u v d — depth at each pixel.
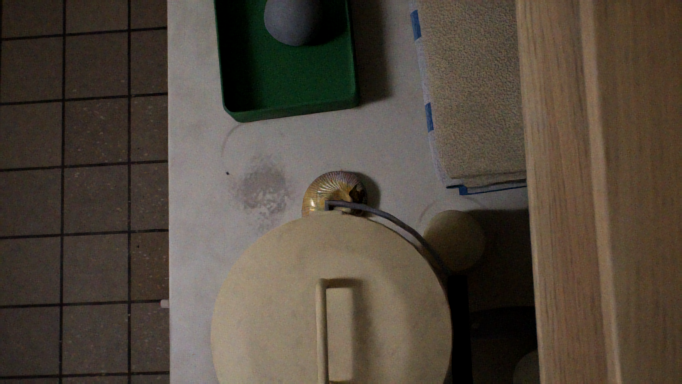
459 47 0.910
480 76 0.903
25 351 1.990
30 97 2.074
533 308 0.906
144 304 1.976
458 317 0.770
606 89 0.351
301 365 0.736
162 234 1.994
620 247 0.342
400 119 0.982
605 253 0.346
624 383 0.335
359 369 0.731
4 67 2.092
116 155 2.032
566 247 0.619
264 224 0.982
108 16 2.082
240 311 0.753
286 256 0.755
